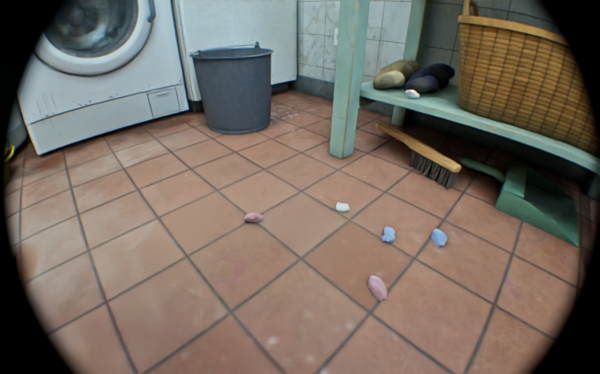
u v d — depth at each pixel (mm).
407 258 474
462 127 931
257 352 335
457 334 350
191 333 353
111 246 483
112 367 300
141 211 576
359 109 1204
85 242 488
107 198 613
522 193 554
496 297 397
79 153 821
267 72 895
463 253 481
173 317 371
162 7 882
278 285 425
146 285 415
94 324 348
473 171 743
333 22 1144
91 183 668
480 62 496
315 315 382
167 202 606
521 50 429
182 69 1057
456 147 879
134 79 921
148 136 931
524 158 813
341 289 420
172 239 507
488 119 543
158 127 1004
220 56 1008
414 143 729
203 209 586
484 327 356
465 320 368
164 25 915
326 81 1301
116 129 995
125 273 433
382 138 929
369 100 792
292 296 409
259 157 798
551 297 384
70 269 429
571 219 552
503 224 548
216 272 444
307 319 377
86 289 398
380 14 982
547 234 516
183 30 930
